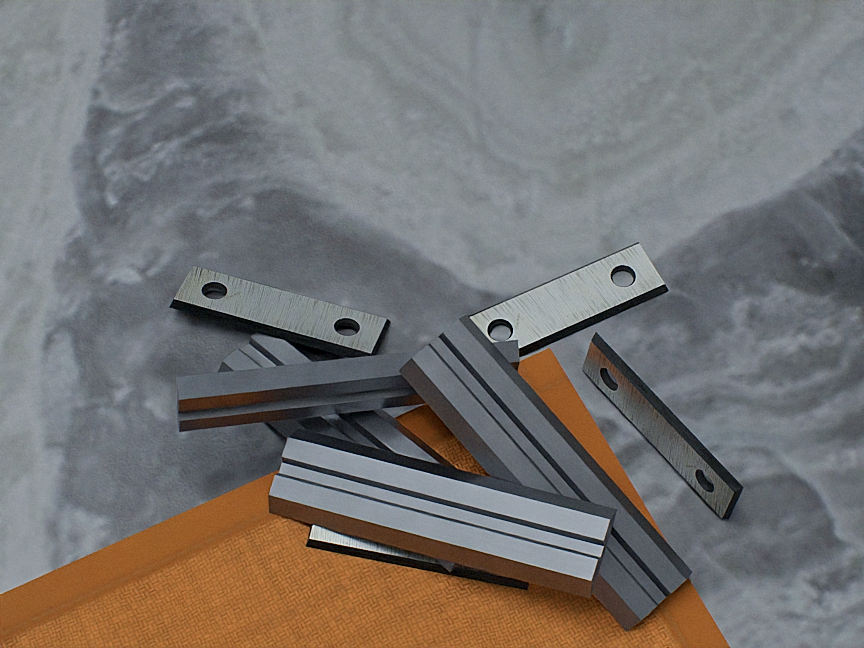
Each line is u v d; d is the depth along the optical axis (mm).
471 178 416
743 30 433
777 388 394
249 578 372
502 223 411
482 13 435
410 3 436
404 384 377
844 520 381
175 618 369
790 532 380
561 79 427
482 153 419
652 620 369
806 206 413
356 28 433
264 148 419
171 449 388
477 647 366
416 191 414
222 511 378
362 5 436
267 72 428
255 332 400
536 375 391
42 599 370
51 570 377
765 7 436
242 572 373
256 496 380
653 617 369
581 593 358
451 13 435
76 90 426
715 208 413
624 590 366
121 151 419
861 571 377
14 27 433
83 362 397
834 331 400
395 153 419
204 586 371
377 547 373
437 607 370
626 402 387
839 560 378
